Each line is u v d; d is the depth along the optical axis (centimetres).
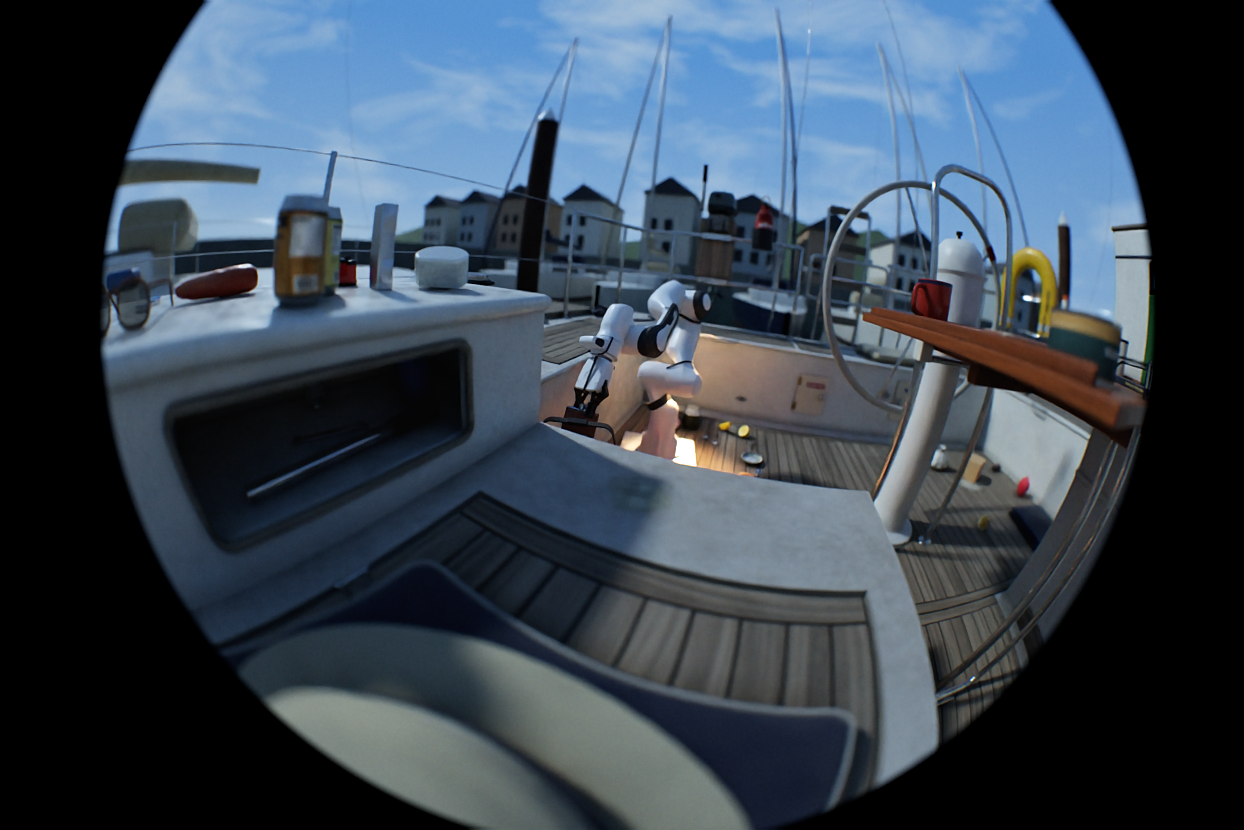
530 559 28.6
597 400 90.4
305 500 20.7
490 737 5.4
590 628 20.9
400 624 12.6
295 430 31.1
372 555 21.5
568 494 41.4
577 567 28.6
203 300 15.4
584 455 52.3
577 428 89.6
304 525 17.1
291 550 14.5
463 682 9.6
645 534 35.1
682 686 14.8
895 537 68.0
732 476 49.1
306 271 21.8
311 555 16.7
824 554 29.6
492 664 12.0
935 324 35.4
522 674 11.8
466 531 30.4
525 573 26.5
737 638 19.7
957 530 60.8
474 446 44.3
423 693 7.4
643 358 185.3
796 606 22.4
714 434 154.4
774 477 116.6
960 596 33.0
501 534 31.4
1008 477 75.6
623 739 7.6
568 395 105.0
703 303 128.7
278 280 19.7
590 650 18.4
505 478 42.4
